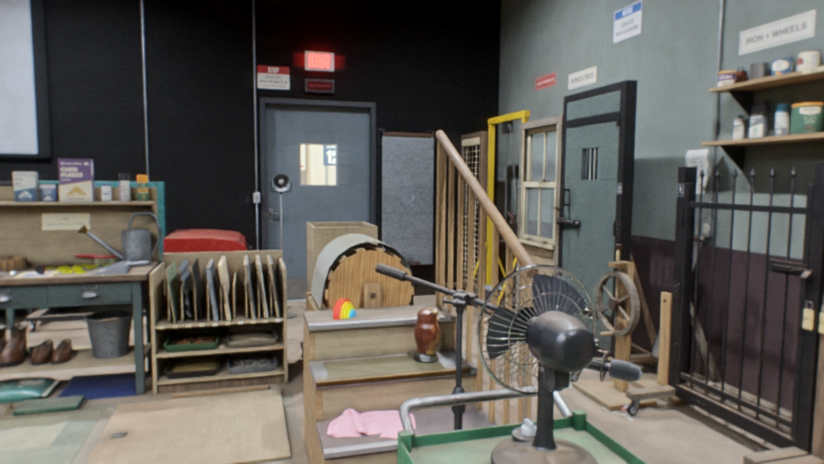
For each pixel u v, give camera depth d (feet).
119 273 11.906
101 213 13.271
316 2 20.940
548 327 3.434
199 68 20.033
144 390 12.273
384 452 7.526
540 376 3.681
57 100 18.909
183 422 10.755
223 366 13.258
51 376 13.354
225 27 20.152
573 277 3.839
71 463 9.297
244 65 20.439
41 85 18.631
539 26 19.948
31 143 18.725
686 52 13.313
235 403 11.686
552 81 19.160
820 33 10.202
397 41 21.903
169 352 12.335
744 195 11.827
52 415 11.166
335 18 21.180
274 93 20.810
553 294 3.825
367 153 22.258
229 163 20.589
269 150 21.221
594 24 16.803
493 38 22.978
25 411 11.064
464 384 8.775
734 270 12.080
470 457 3.863
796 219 10.713
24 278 11.335
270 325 14.206
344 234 12.999
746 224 11.792
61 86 18.906
